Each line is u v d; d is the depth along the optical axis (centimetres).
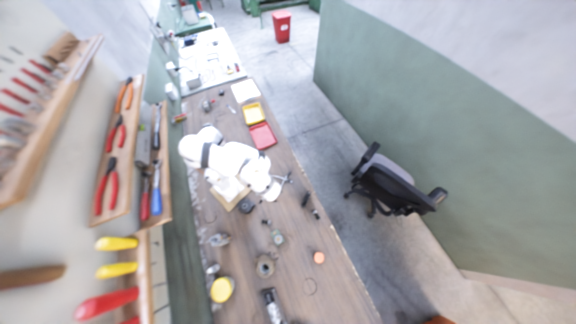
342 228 164.3
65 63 38.7
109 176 39.2
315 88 273.7
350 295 68.2
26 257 22.3
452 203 126.3
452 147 112.1
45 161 29.4
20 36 31.0
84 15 55.4
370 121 188.6
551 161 68.4
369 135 200.1
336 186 187.1
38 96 31.3
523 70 67.1
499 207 95.3
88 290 28.5
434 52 99.7
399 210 123.3
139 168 56.7
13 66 28.4
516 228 89.7
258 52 341.9
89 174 37.7
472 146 99.4
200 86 145.1
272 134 113.4
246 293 69.6
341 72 201.8
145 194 51.1
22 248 22.3
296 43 359.1
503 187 90.2
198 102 133.8
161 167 58.2
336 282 71.0
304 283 71.2
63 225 28.7
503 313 121.0
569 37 52.6
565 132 61.7
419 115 128.0
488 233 106.3
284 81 285.2
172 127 102.7
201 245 79.9
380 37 131.9
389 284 137.7
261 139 111.7
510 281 100.8
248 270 74.3
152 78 96.8
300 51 339.4
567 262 72.4
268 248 79.1
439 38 93.8
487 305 124.7
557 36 55.0
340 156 206.5
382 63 141.3
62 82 33.7
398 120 150.3
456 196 121.2
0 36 27.5
